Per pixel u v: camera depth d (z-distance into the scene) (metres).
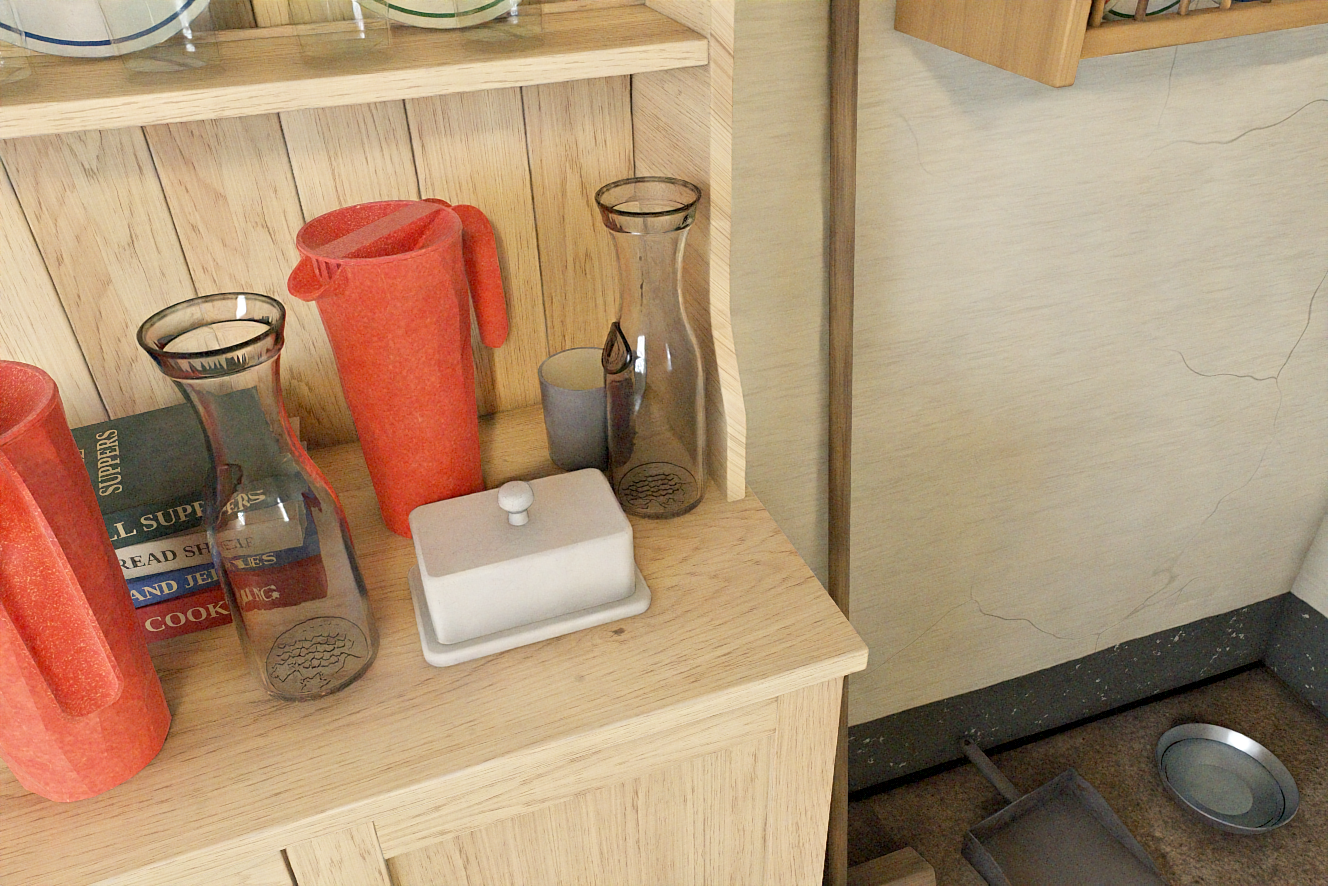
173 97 0.601
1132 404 1.363
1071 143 1.096
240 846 0.606
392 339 0.716
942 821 1.602
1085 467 1.400
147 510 0.699
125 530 0.699
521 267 0.927
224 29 0.748
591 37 0.702
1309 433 1.540
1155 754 1.633
